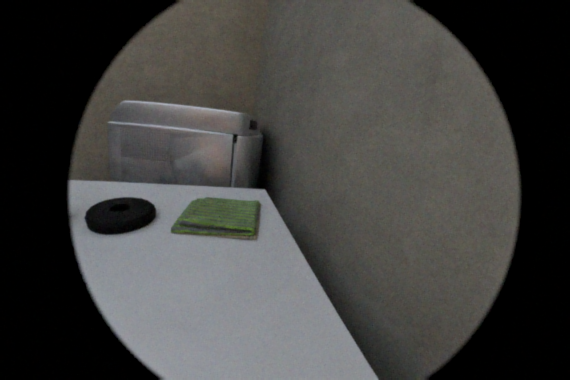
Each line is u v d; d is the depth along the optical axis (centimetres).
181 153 80.4
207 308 23.6
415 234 28.9
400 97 32.1
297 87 80.7
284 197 90.8
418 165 28.9
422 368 24.2
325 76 57.9
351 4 44.7
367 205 39.4
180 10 151.4
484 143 20.0
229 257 34.0
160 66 166.0
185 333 19.9
